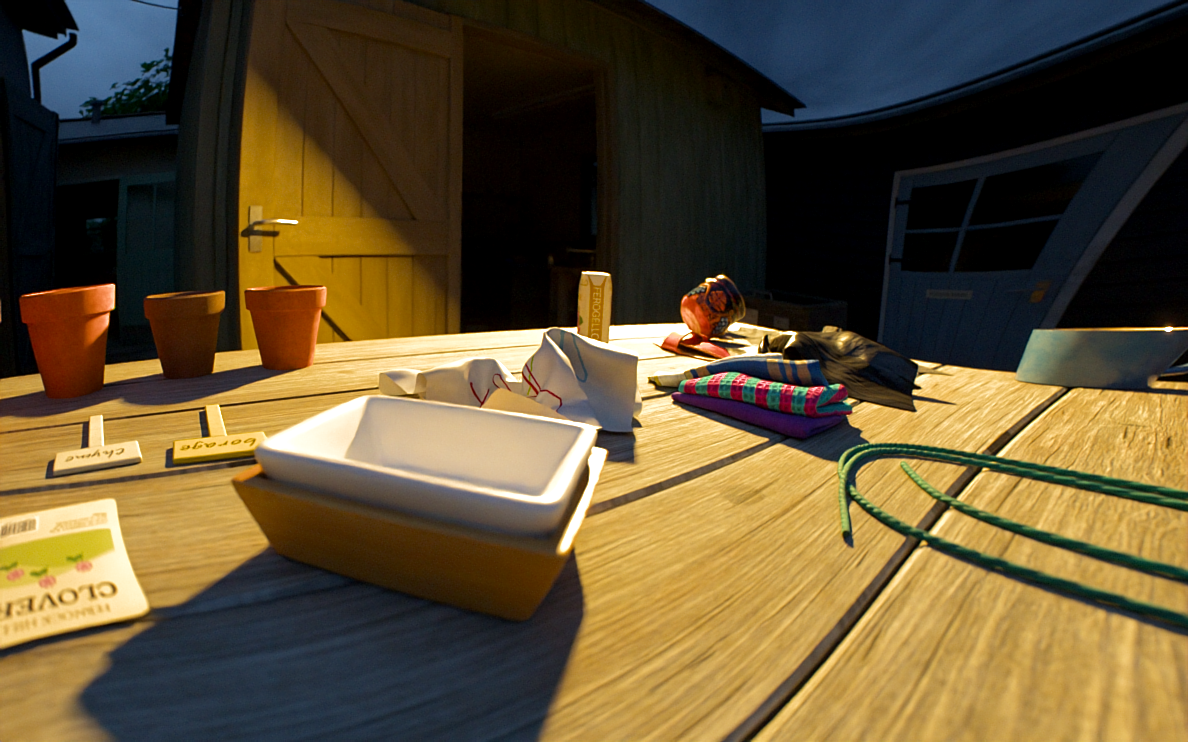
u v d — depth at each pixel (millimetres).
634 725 120
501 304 6388
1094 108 2833
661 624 164
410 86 1975
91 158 5063
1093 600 157
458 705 133
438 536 161
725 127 3185
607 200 2784
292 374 541
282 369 559
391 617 174
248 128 1585
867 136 3685
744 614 162
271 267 1765
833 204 4128
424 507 168
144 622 161
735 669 135
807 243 4510
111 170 5242
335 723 124
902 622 141
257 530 228
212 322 521
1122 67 2790
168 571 189
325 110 1770
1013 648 132
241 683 136
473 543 157
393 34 1838
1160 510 229
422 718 128
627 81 2661
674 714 122
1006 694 117
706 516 241
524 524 155
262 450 190
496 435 235
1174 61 2709
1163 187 2713
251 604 180
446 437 244
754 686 126
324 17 1632
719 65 2658
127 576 176
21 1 3384
